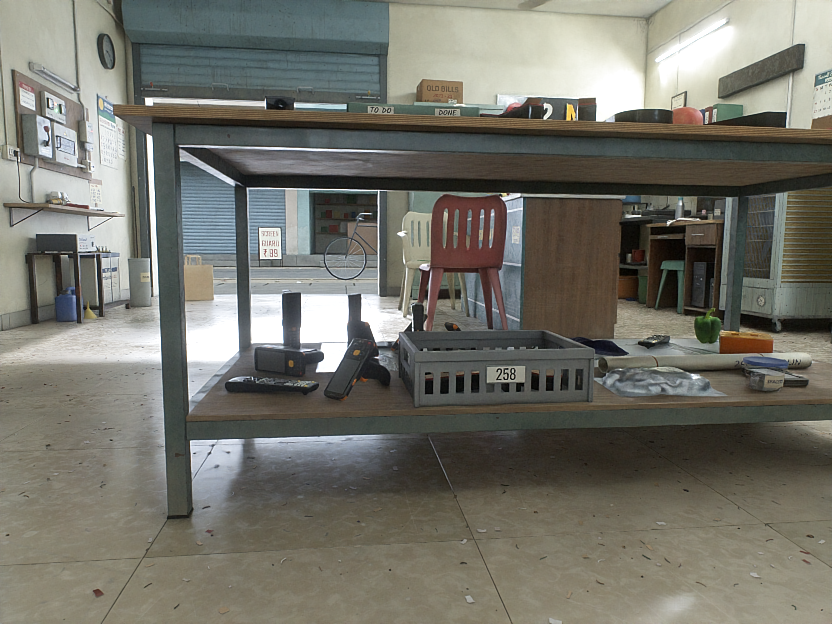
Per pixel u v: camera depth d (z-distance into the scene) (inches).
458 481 55.12
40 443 64.63
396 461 60.09
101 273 174.36
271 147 45.25
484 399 50.25
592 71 255.02
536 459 60.96
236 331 148.36
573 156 48.58
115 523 46.34
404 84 245.92
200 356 115.14
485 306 154.09
